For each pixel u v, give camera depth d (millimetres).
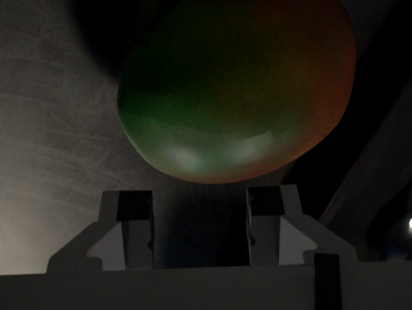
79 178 406
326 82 358
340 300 171
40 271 416
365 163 497
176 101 341
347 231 569
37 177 390
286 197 227
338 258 189
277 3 348
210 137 347
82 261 203
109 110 399
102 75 388
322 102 359
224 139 348
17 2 346
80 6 365
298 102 351
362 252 593
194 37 343
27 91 367
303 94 351
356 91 511
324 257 189
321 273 182
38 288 183
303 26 349
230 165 358
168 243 465
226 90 340
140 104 346
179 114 342
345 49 365
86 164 405
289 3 350
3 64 354
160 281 184
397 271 185
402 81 505
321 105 360
